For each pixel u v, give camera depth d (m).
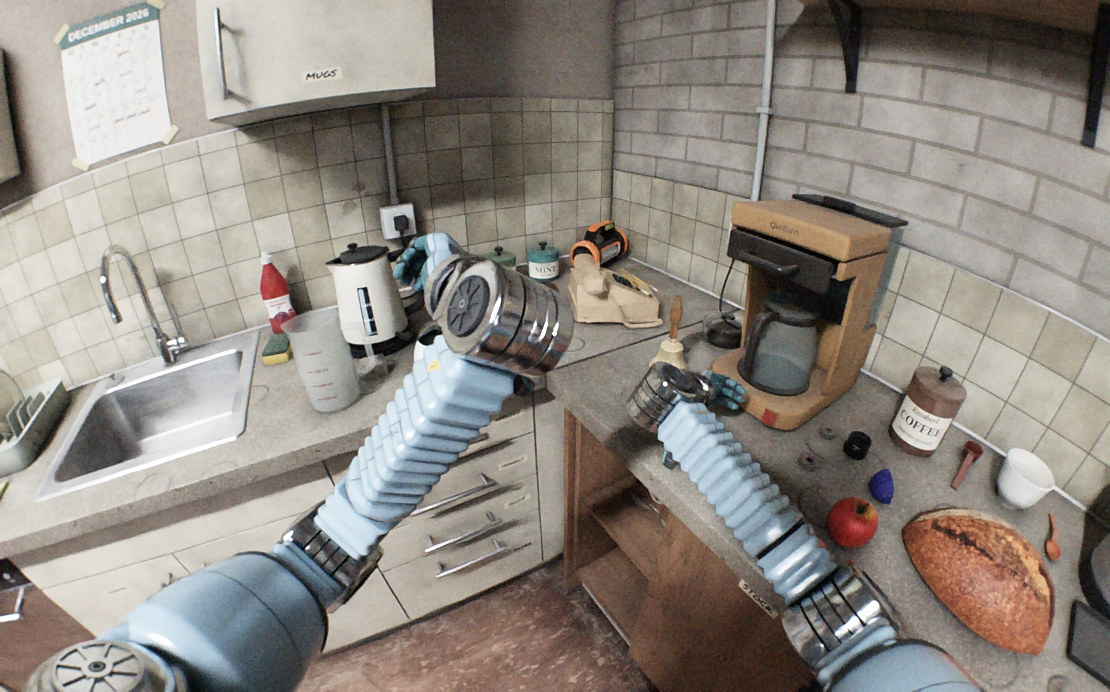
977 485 0.517
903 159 0.625
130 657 0.124
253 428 0.672
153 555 0.574
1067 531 0.388
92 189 0.621
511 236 1.334
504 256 1.199
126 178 0.667
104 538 0.500
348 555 0.354
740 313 1.083
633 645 0.956
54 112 0.479
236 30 0.487
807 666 0.271
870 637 0.232
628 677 1.056
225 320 0.969
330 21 0.568
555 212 1.375
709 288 1.191
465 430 0.310
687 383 0.494
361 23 0.598
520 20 1.008
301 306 1.079
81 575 0.482
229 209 0.858
